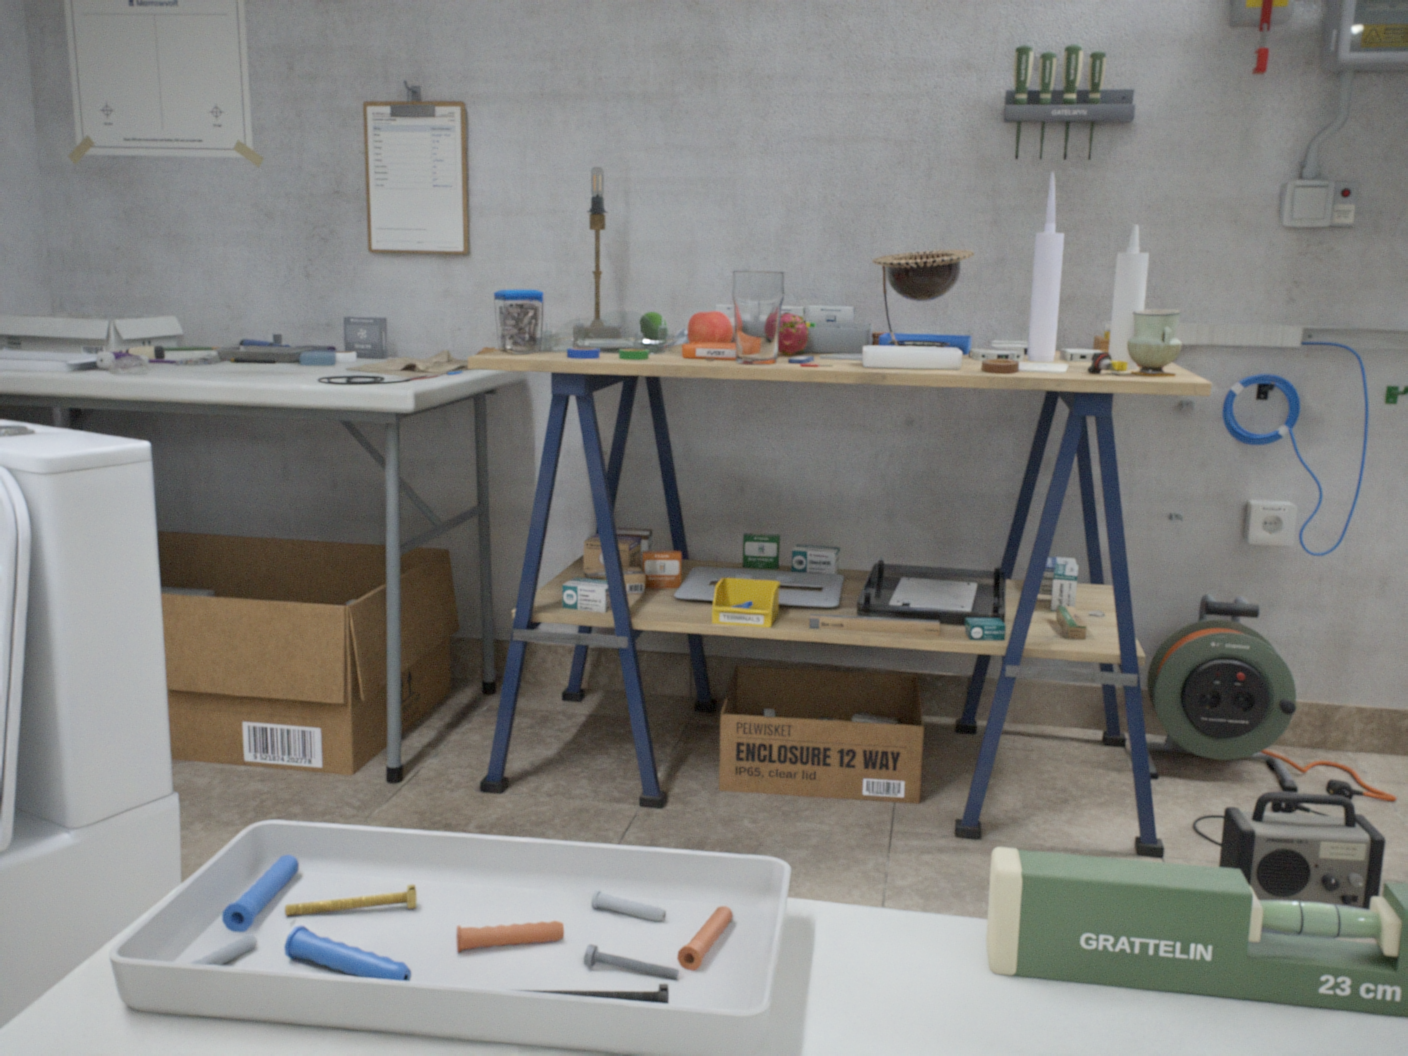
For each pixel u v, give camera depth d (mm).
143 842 1467
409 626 2703
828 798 2457
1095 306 2687
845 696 2723
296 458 3069
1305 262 2602
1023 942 496
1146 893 485
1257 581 2737
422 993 446
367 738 2572
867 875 2157
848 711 2729
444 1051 447
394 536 2415
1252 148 2579
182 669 2520
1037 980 498
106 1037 453
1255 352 2651
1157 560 2764
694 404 2875
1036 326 2392
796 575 2663
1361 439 2648
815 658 2939
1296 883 2073
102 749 1408
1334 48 2434
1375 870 2056
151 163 2990
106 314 2987
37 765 1408
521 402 2945
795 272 2781
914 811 2409
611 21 2748
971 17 2623
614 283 2855
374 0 2828
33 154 3022
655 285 2840
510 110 2822
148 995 461
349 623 2464
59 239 3067
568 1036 444
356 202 2923
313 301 2986
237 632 2491
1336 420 2649
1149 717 2820
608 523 2309
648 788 2395
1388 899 488
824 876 2150
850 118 2701
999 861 499
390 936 512
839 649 2925
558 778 2523
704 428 2882
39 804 1419
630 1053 444
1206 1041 463
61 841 1389
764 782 2465
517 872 557
